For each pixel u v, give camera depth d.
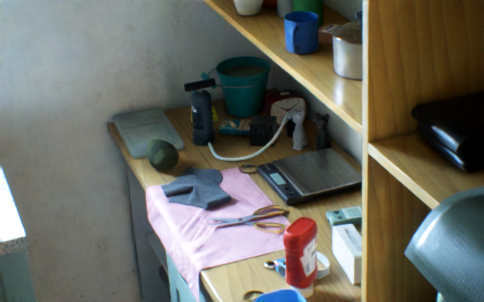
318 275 2.083
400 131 1.435
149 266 3.103
